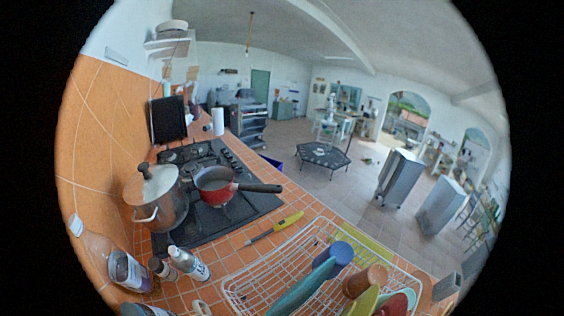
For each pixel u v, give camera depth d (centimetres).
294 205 49.9
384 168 172.5
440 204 92.5
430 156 287.6
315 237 37.8
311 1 108.9
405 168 134.0
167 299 11.3
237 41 309.0
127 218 21.8
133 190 18.6
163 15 49.1
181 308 11.2
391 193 155.2
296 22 188.1
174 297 12.9
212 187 44.6
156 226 22.1
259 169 69.1
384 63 274.3
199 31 192.8
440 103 222.1
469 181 175.3
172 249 14.4
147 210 19.5
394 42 141.1
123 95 27.5
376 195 181.9
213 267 24.9
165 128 76.3
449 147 226.1
